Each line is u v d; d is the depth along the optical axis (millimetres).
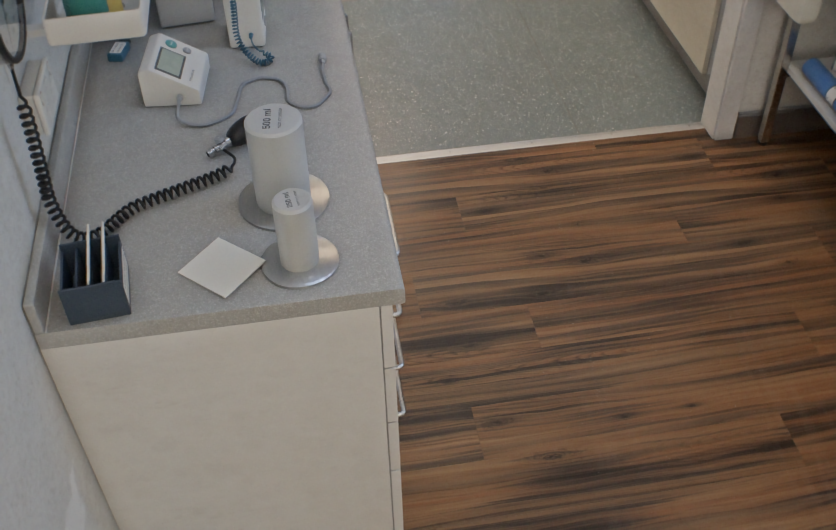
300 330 1474
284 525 1837
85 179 1648
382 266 1482
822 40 2993
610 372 2486
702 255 2796
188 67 1808
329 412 1622
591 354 2531
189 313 1416
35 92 1455
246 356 1494
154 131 1745
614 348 2545
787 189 3007
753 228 2877
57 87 1716
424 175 3079
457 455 2310
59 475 1430
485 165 3111
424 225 2907
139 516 1742
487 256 2806
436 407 2414
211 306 1426
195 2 1982
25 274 1391
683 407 2401
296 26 2004
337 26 2001
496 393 2443
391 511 1863
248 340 1470
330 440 1676
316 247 1460
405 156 3148
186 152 1698
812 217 2910
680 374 2477
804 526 2149
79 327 1399
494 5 3859
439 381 2474
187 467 1663
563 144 3187
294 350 1502
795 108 3153
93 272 1408
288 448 1672
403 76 3493
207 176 1614
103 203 1601
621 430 2354
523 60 3560
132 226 1558
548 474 2266
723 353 2525
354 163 1667
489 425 2372
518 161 3124
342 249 1511
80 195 1617
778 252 2800
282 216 1392
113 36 1396
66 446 1490
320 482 1758
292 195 1411
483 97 3389
